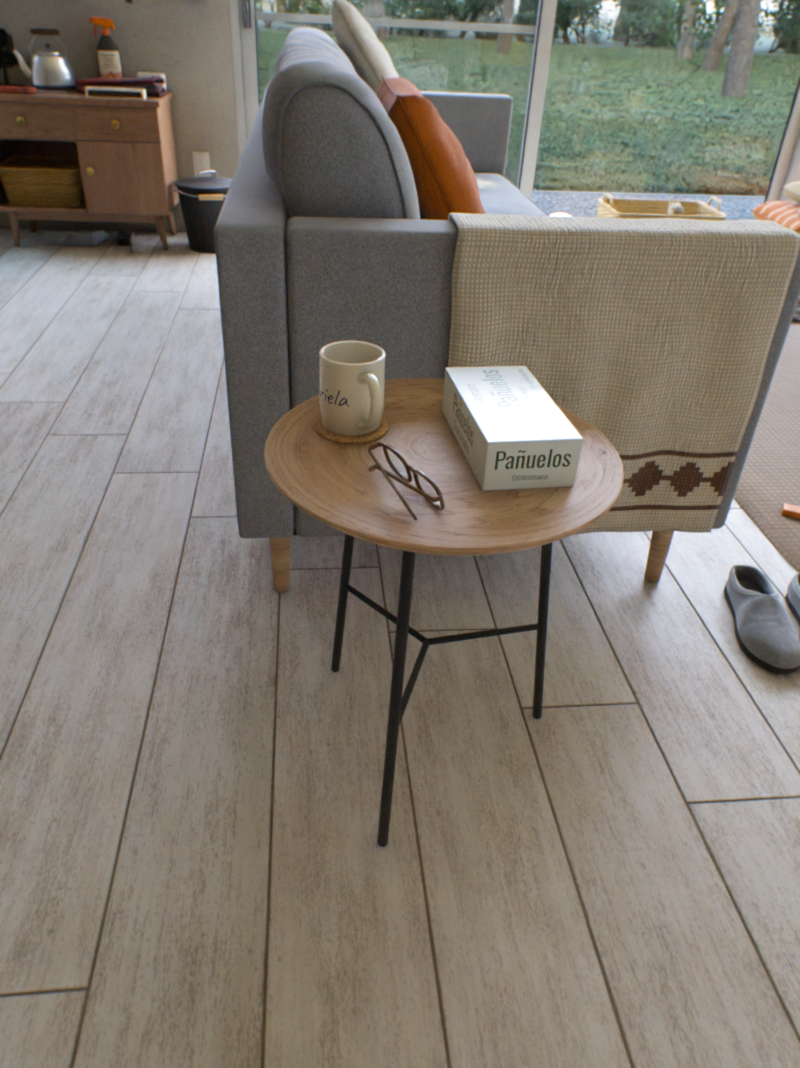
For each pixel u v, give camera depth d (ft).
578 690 4.520
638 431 4.446
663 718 4.369
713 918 3.412
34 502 5.900
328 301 3.913
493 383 3.287
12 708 4.218
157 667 4.529
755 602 4.911
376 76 7.877
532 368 4.195
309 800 3.818
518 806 3.844
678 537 5.897
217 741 4.093
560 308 4.031
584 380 4.244
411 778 3.954
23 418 7.029
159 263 11.201
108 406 7.307
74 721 4.163
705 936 3.344
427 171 5.291
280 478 2.964
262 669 4.545
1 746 4.005
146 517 5.800
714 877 3.575
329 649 4.711
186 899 3.375
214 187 11.210
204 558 5.412
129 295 9.973
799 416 7.752
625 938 3.321
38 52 10.692
